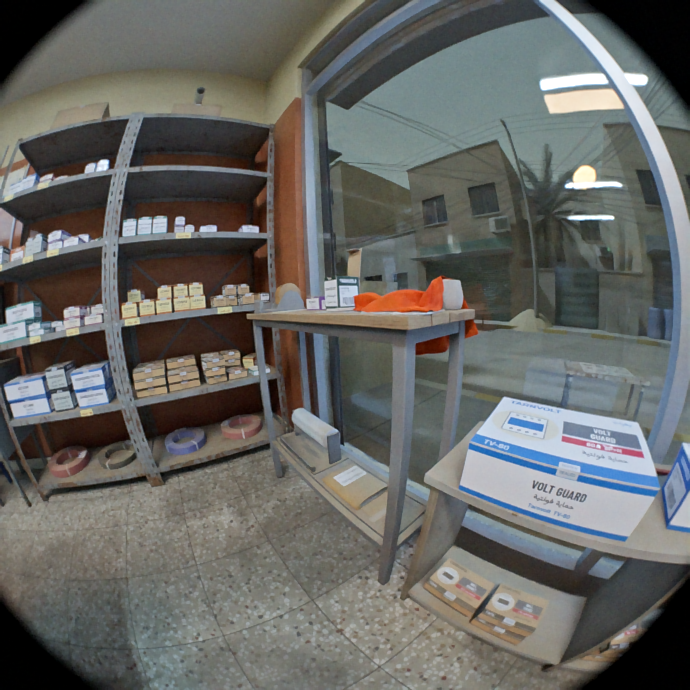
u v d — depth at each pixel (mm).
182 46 545
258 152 1362
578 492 146
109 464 761
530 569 342
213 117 817
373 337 414
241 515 796
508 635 151
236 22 496
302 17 565
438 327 417
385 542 451
